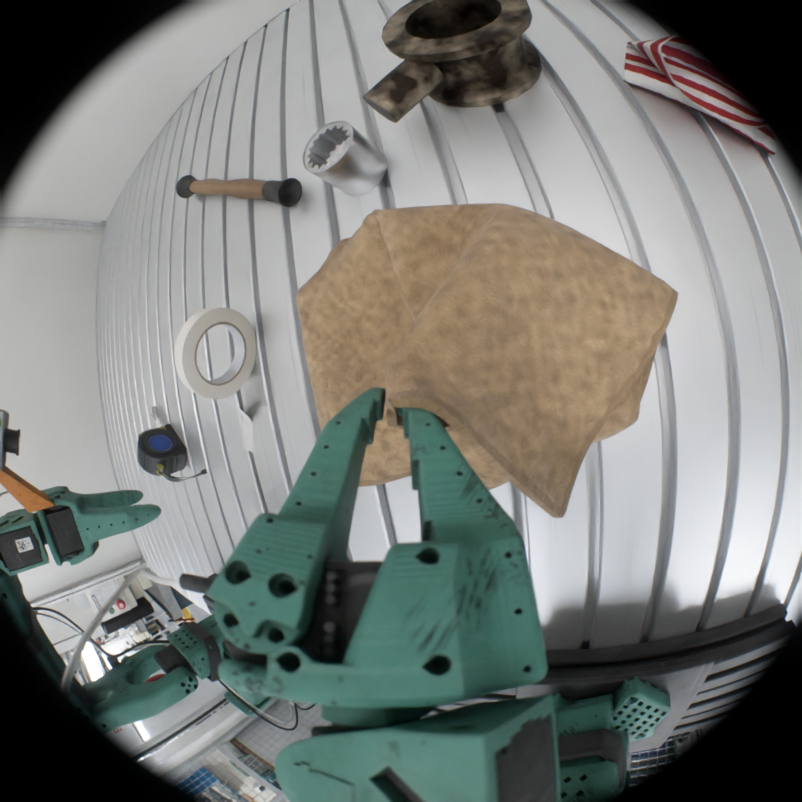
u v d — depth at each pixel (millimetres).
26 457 399
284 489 286
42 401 464
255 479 308
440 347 120
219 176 297
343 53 205
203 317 222
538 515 188
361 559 256
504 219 141
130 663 146
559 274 138
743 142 82
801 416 96
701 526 138
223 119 295
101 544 549
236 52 288
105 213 564
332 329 224
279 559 55
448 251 173
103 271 579
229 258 291
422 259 176
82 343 586
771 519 108
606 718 89
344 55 205
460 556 57
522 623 51
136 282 432
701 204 116
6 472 82
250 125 270
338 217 227
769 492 111
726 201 106
